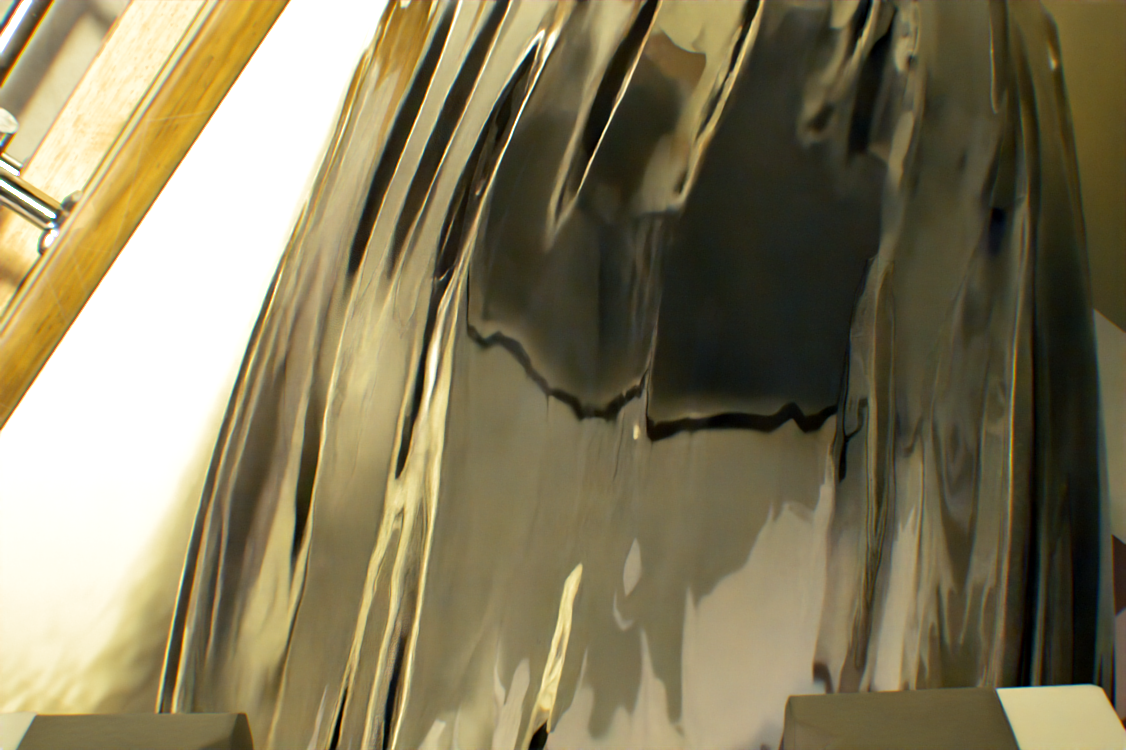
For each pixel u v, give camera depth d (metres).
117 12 0.857
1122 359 0.270
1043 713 0.105
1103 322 0.275
